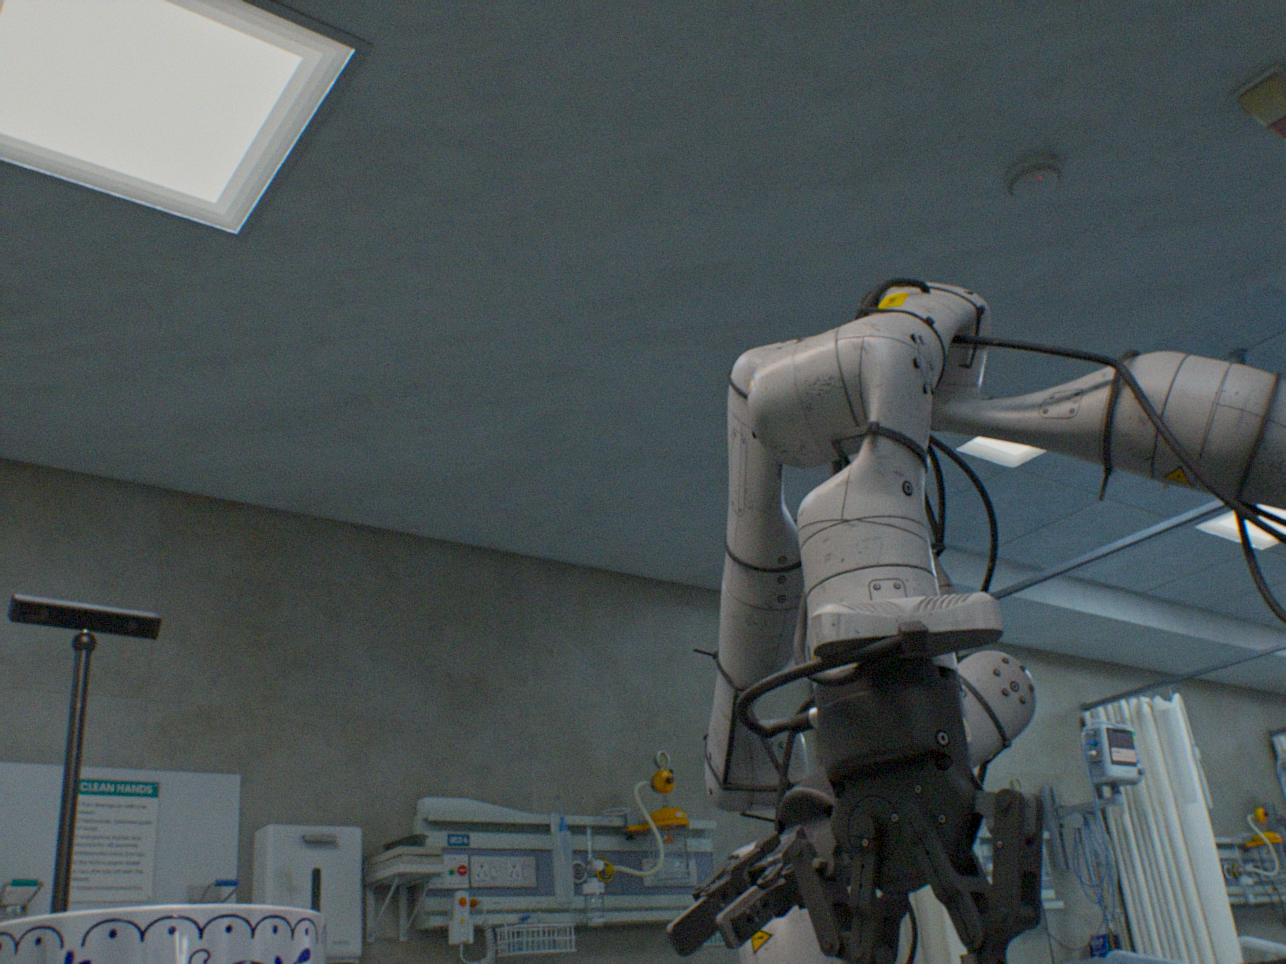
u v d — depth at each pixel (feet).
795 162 7.768
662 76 6.967
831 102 7.291
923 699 1.893
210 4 6.201
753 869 2.629
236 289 8.461
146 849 9.894
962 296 3.009
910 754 1.862
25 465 10.450
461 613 12.658
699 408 10.694
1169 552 16.948
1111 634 18.675
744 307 9.270
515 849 11.835
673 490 12.241
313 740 11.153
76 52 6.404
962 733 1.909
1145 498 14.995
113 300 8.445
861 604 1.837
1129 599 18.361
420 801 11.484
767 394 2.211
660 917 12.407
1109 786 17.093
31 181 7.275
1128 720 18.366
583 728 13.085
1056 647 19.064
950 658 1.967
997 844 1.766
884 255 8.807
